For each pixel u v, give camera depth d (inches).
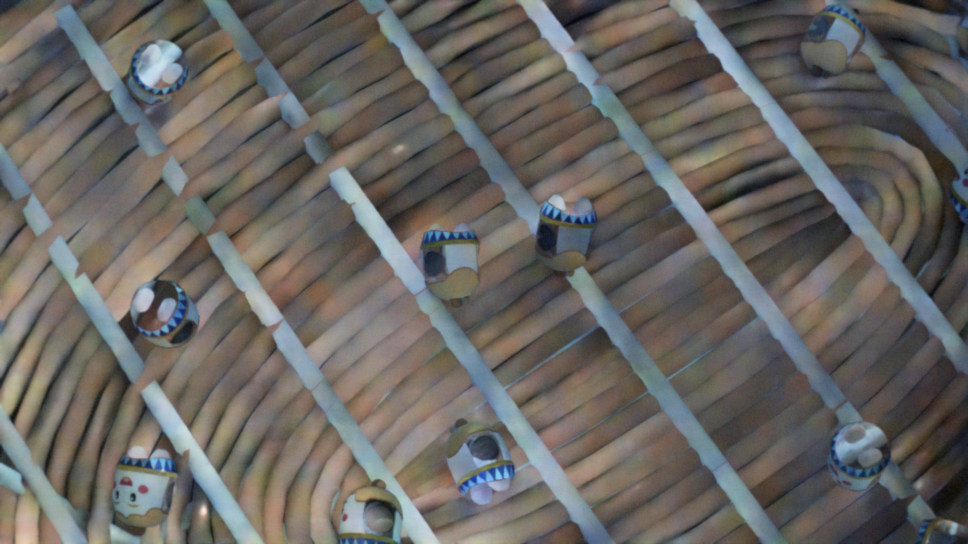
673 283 16.37
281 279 16.14
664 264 16.42
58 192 16.29
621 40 17.12
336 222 16.32
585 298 16.21
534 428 15.86
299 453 15.63
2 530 15.24
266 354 15.92
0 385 16.34
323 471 15.62
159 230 16.19
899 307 16.44
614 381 16.06
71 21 16.74
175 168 16.34
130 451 15.18
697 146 16.81
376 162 16.55
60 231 16.07
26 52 16.68
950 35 17.37
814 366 16.15
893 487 15.84
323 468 15.63
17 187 16.18
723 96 16.97
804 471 15.89
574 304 16.24
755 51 17.19
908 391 16.24
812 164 16.77
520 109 16.76
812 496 15.80
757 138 16.92
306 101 16.74
